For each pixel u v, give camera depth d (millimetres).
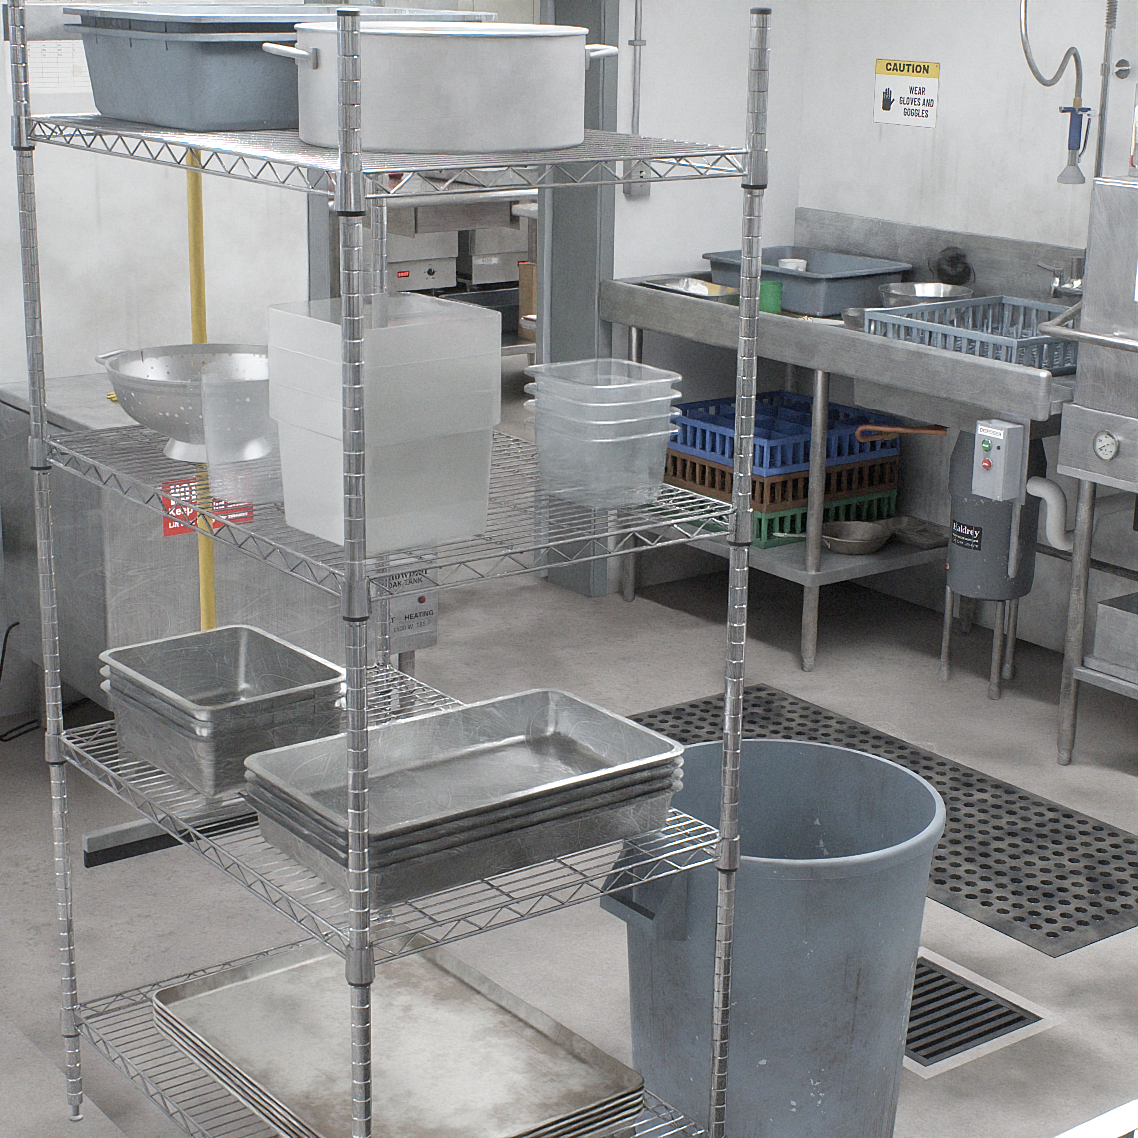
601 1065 3113
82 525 4629
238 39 2712
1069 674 4936
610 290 5941
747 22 6104
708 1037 3158
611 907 3155
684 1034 3183
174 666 3232
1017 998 3878
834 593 6331
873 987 3146
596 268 5979
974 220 5833
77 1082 3401
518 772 2972
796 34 6224
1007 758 5044
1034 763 5016
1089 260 4657
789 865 3018
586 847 2841
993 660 5417
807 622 5586
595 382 6071
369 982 2572
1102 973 3979
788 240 6392
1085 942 4096
